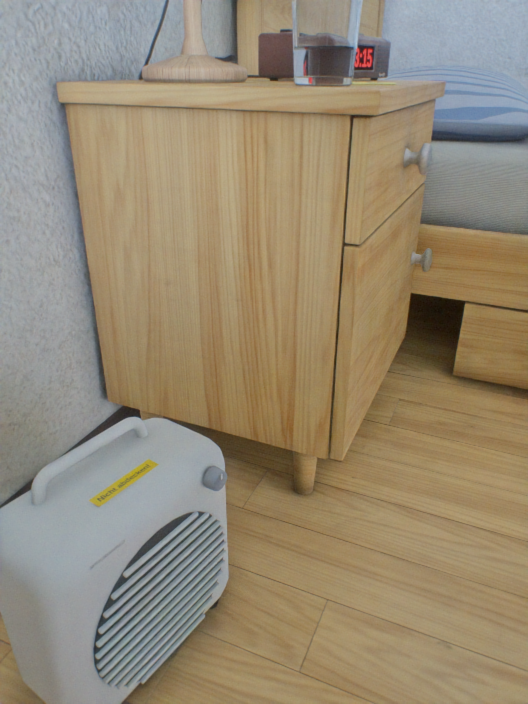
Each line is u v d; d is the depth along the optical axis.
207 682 0.566
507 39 1.652
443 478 0.850
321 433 0.714
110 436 0.521
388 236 0.726
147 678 0.536
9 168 0.623
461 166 0.982
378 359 0.833
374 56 0.797
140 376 0.800
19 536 0.445
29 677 0.513
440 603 0.652
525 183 0.950
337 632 0.617
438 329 1.334
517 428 0.970
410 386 1.095
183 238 0.674
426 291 1.061
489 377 1.082
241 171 0.608
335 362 0.672
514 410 1.021
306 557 0.711
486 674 0.576
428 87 0.737
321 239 0.604
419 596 0.660
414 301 1.493
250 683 0.565
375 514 0.780
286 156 0.581
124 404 0.838
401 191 0.751
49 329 0.727
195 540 0.546
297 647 0.601
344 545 0.730
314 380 0.684
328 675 0.573
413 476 0.854
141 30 0.784
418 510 0.788
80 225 0.744
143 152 0.647
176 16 0.851
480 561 0.708
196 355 0.742
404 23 1.739
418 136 0.793
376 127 0.562
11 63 0.601
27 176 0.648
